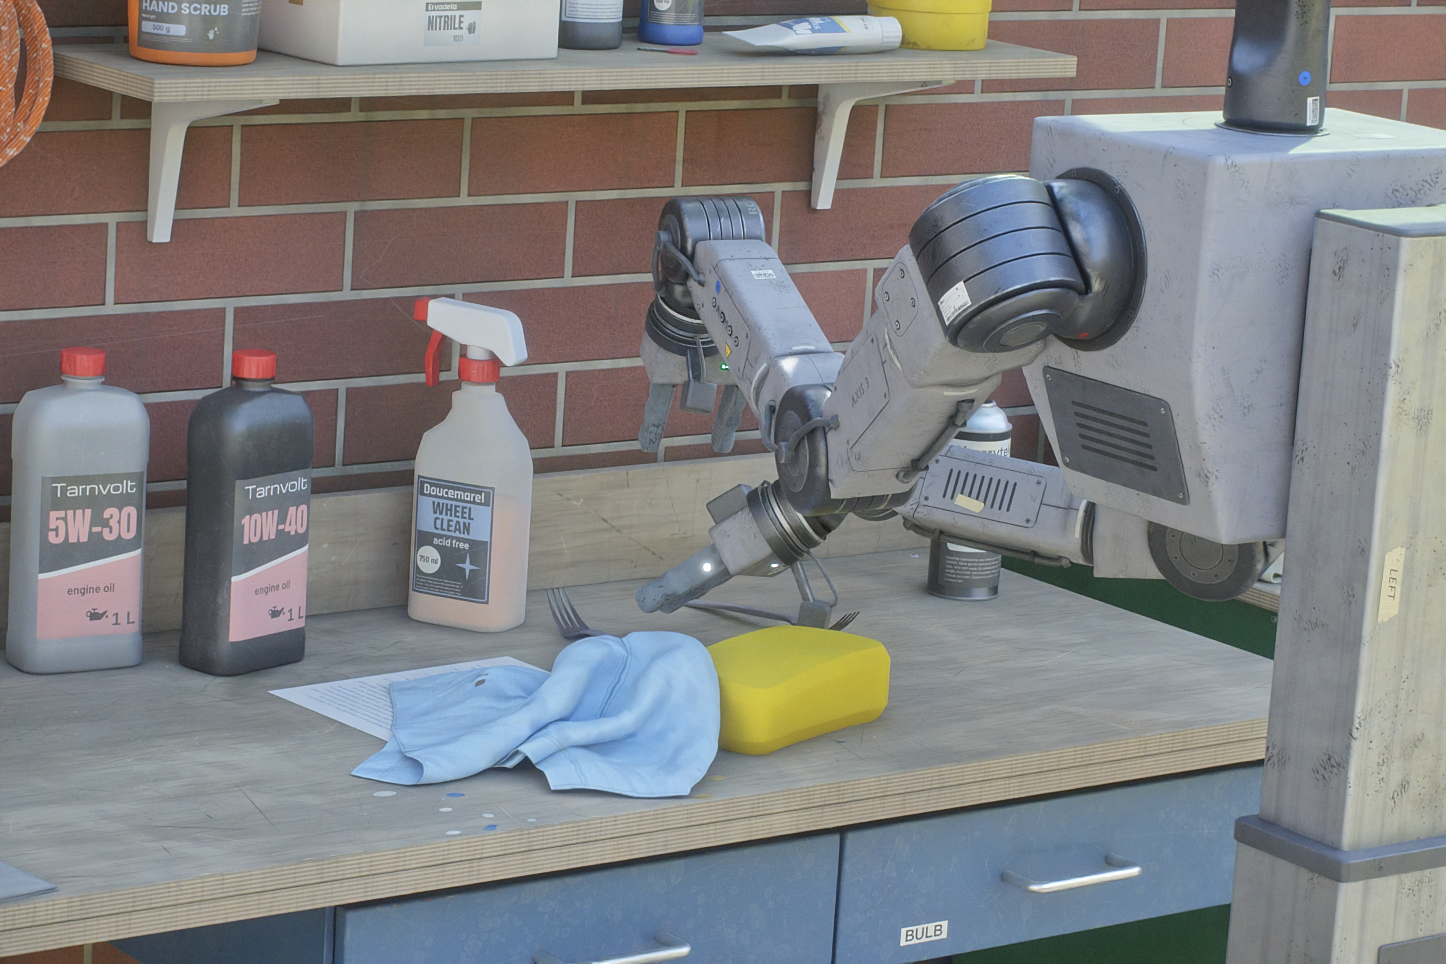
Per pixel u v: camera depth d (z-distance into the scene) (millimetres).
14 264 3424
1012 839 3428
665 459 3857
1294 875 2950
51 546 3366
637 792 3159
